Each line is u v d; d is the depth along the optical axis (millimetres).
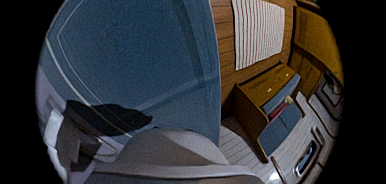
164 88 132
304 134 553
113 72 90
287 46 869
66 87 58
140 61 97
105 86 95
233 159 848
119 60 85
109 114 124
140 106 137
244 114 942
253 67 878
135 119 151
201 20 86
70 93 67
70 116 84
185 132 59
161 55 102
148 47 90
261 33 617
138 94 123
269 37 667
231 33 570
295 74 730
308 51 525
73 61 51
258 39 652
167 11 72
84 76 72
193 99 165
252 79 959
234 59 731
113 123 139
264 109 637
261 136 825
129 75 101
